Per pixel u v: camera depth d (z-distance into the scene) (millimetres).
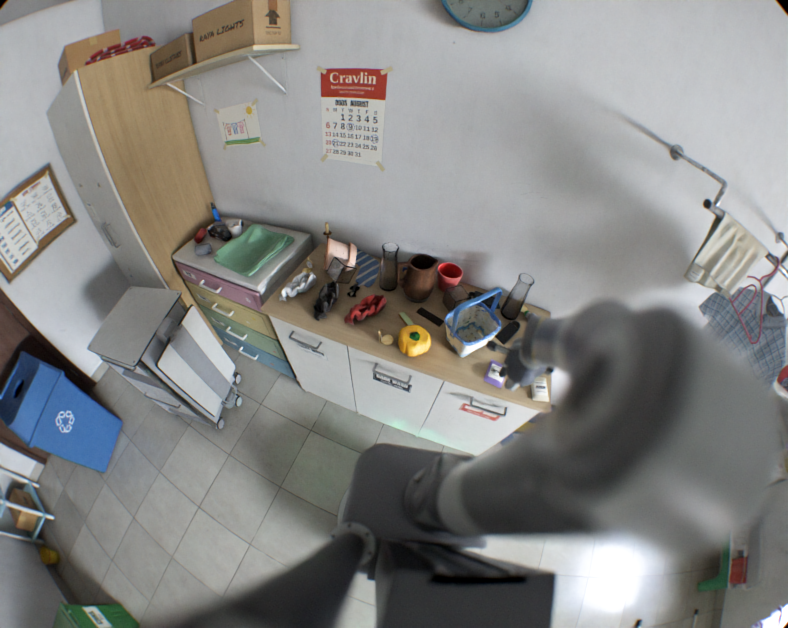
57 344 1124
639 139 534
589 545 1084
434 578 473
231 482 1299
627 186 657
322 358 1205
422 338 941
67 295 1163
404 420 1396
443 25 532
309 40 658
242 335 1543
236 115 966
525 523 131
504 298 1184
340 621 86
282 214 1348
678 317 68
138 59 559
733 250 369
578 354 158
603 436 72
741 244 342
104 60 420
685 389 51
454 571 221
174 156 1034
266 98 876
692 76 294
